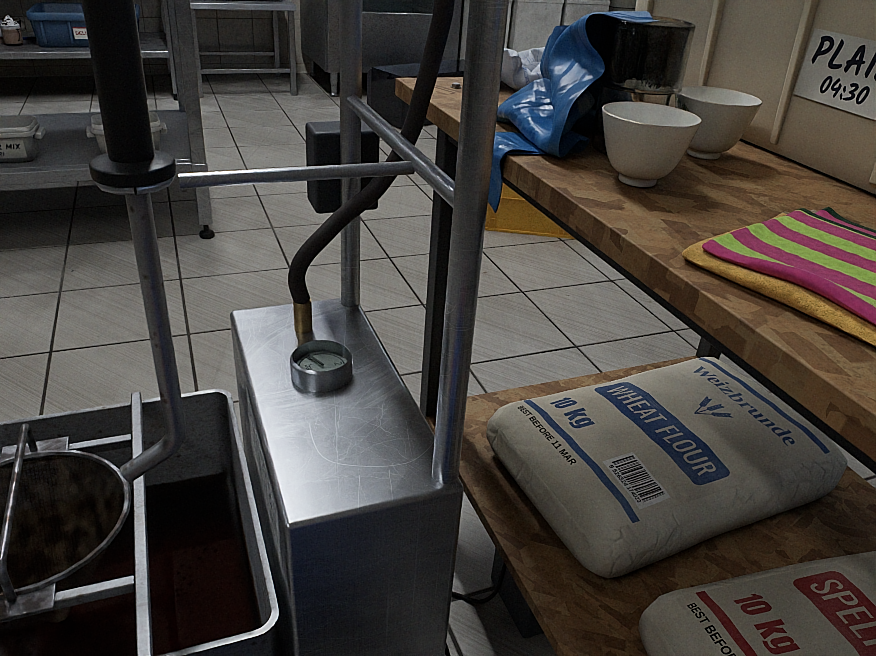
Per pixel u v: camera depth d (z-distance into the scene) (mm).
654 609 739
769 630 692
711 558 894
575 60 642
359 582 648
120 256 1998
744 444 943
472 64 449
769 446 948
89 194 2386
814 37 631
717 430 965
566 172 602
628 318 1885
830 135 632
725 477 895
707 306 418
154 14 3877
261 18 4089
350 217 783
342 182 819
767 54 683
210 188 2508
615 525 817
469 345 562
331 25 3549
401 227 2315
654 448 920
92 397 1438
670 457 908
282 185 2582
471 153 478
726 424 978
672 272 444
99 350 1585
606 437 936
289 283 807
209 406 937
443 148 891
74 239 2075
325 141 804
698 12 761
